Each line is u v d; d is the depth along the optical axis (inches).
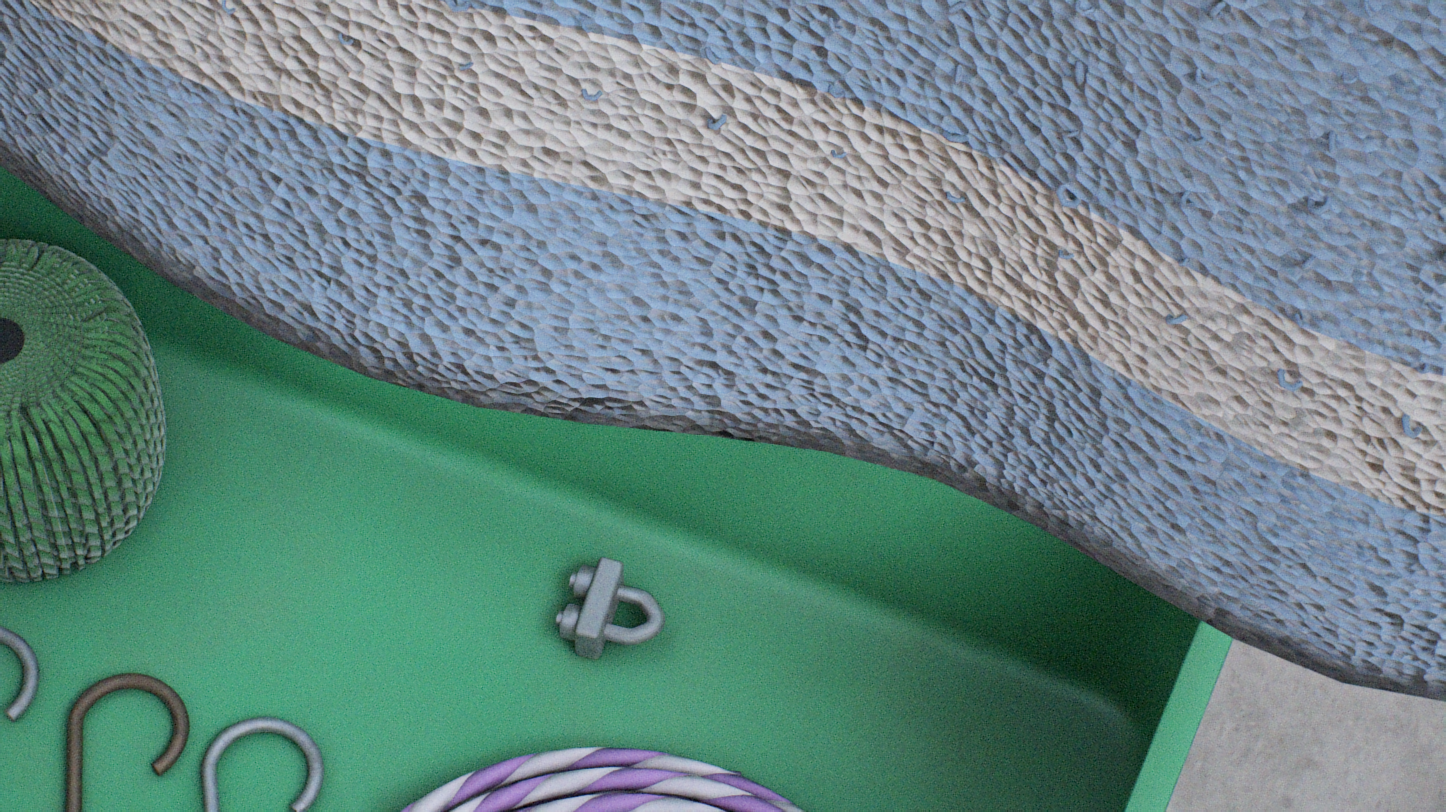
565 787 43.09
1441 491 16.22
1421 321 15.29
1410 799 43.97
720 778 43.39
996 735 44.19
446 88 16.57
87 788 43.84
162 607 44.91
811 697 44.41
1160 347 16.29
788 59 15.89
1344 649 17.62
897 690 44.45
